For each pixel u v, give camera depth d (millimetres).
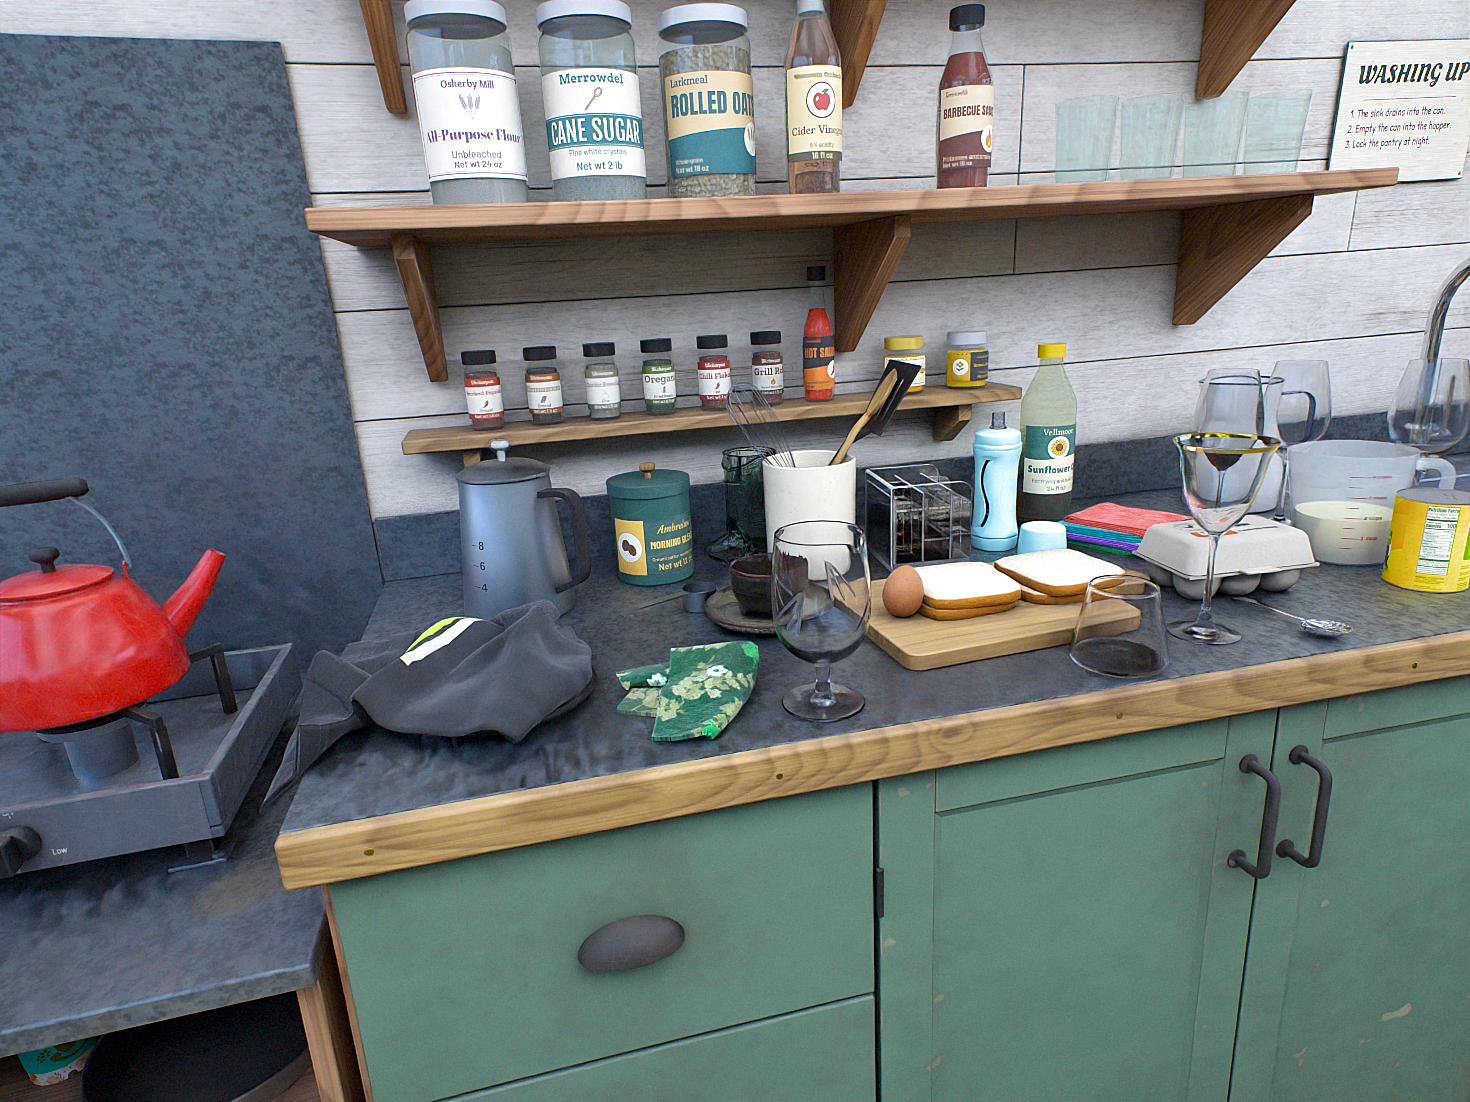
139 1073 1036
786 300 1268
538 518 1022
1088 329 1396
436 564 1236
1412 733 933
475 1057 762
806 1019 840
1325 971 1005
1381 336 1533
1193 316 1380
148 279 1068
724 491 1308
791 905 799
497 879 720
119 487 1122
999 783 818
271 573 1193
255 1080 1015
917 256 1297
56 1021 659
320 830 655
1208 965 951
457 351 1181
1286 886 946
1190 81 1324
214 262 1079
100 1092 990
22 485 870
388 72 1018
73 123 1012
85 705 832
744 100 1010
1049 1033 929
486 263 1161
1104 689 807
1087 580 956
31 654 814
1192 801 887
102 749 902
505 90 946
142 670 865
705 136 1001
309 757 737
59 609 830
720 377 1195
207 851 833
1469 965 1062
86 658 830
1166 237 1384
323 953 730
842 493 1097
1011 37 1243
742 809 758
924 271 1306
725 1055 828
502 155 954
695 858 760
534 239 1151
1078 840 866
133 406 1101
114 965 709
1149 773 860
